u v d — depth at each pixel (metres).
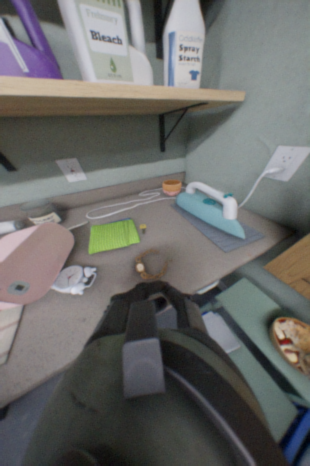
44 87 0.197
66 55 0.333
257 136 0.381
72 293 0.255
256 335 0.429
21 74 0.220
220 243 0.354
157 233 0.409
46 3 0.280
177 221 0.457
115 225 0.435
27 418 0.537
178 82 0.320
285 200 0.384
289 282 0.329
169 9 0.356
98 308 0.241
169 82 0.322
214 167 0.558
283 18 0.263
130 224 0.445
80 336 0.209
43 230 0.301
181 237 0.388
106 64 0.261
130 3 0.253
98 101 0.255
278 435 0.384
